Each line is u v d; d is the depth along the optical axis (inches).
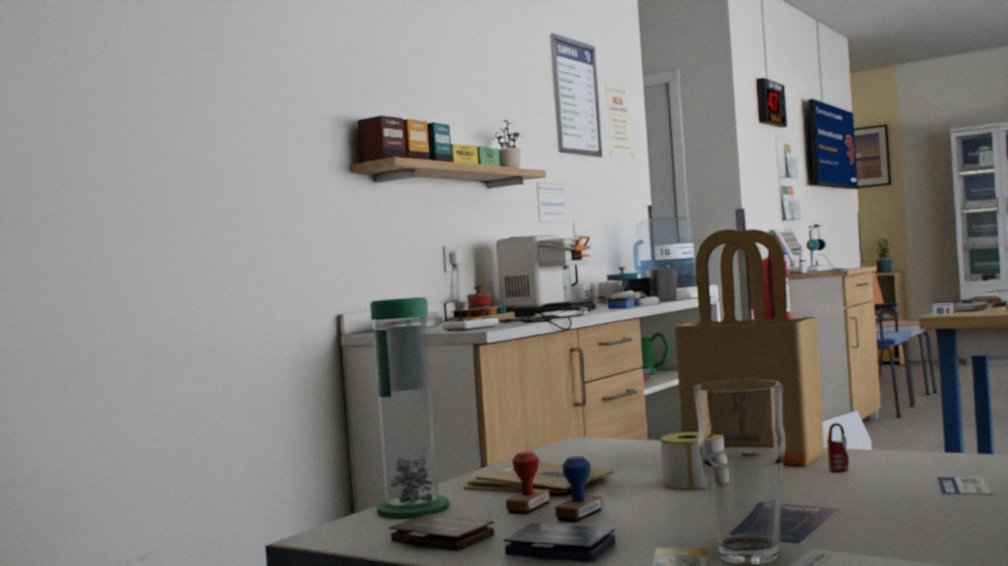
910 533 39.86
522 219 140.63
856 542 39.16
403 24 120.58
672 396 150.17
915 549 37.74
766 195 226.83
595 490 51.35
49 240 81.08
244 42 99.44
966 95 329.42
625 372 123.89
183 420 91.11
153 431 88.39
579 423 113.43
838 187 266.18
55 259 81.44
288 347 102.34
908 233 341.85
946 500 44.53
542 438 106.70
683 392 57.02
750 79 221.80
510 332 100.47
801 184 249.00
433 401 101.40
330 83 109.46
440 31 126.74
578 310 117.21
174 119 91.94
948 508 43.18
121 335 86.19
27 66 80.25
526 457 47.96
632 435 124.24
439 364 100.71
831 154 260.75
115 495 84.93
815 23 266.24
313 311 105.57
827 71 273.56
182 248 91.96
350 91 112.10
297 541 45.30
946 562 35.96
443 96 126.58
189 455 91.47
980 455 53.24
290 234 103.35
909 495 45.87
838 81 282.41
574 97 154.52
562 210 149.77
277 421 100.59
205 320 93.74
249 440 97.44
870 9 259.10
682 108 219.89
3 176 78.14
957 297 334.19
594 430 116.25
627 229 167.74
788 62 245.16
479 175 124.65
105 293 85.10
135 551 86.28
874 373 229.92
